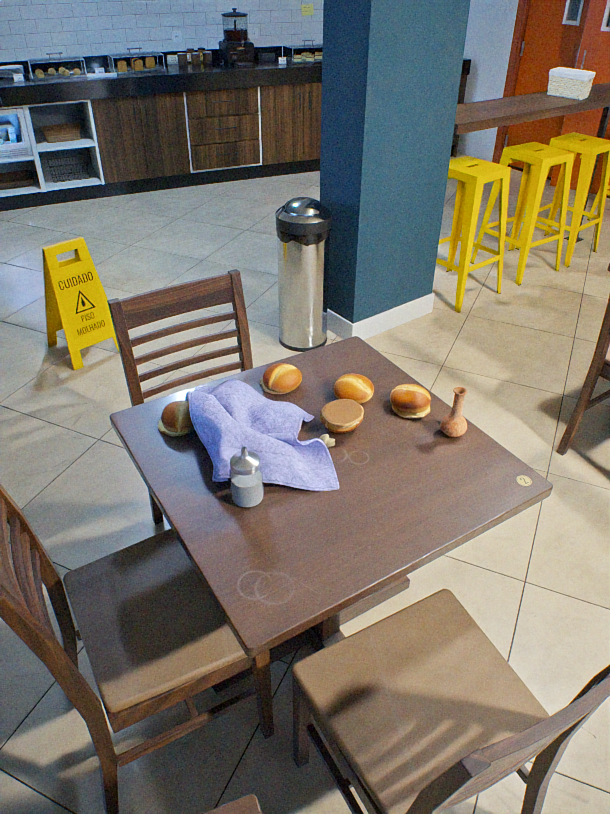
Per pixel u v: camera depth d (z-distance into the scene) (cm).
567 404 291.2
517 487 138.7
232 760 161.5
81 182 507.3
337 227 306.5
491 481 140.2
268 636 108.0
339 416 149.6
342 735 122.5
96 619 142.9
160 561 156.9
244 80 505.2
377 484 139.0
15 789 153.9
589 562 216.0
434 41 267.2
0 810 149.7
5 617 97.8
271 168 564.6
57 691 175.6
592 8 473.2
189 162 526.9
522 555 218.4
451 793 82.3
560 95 365.9
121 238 446.2
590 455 262.0
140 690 129.3
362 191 284.3
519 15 539.0
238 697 152.3
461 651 137.8
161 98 490.0
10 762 159.2
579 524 230.4
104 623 142.1
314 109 546.0
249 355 204.8
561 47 526.0
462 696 129.3
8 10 464.0
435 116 289.7
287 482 136.5
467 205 332.6
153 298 182.1
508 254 432.6
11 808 150.2
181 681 132.1
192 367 311.8
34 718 169.0
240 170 553.8
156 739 143.5
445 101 288.9
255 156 548.3
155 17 508.1
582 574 211.8
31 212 489.3
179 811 151.2
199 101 503.1
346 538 126.3
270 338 335.6
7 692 174.8
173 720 169.8
